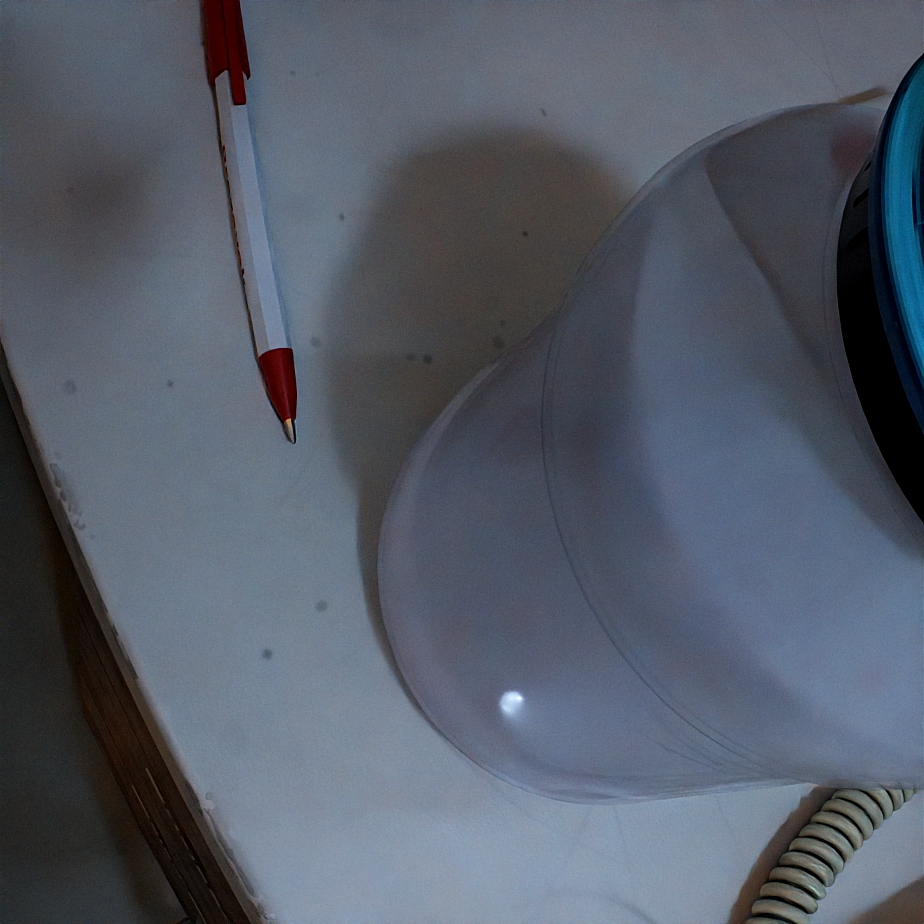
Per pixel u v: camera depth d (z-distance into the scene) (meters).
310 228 0.255
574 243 0.296
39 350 0.215
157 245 0.233
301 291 0.252
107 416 0.223
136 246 0.230
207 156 0.242
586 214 0.300
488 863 0.257
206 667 0.228
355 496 0.253
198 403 0.235
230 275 0.243
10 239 0.213
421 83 0.277
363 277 0.261
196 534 0.231
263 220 0.241
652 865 0.280
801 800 0.307
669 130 0.320
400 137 0.272
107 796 0.842
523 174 0.291
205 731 0.226
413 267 0.269
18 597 0.823
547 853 0.265
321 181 0.258
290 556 0.242
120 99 0.230
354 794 0.242
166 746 0.223
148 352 0.229
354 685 0.246
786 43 0.353
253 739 0.232
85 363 0.221
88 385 0.221
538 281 0.288
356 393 0.257
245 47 0.242
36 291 0.215
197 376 0.235
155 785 0.426
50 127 0.220
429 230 0.273
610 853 0.274
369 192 0.265
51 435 0.215
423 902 0.247
